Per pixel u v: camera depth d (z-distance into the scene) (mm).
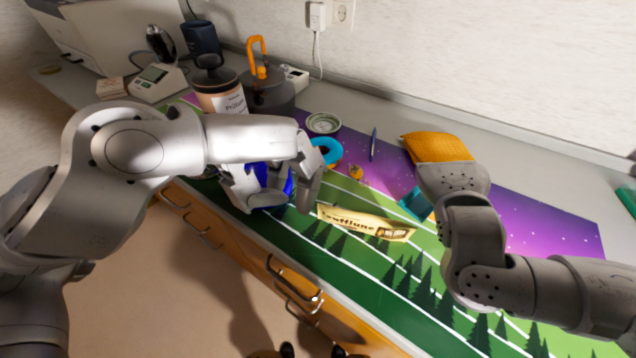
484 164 505
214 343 985
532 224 398
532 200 435
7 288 157
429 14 529
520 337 285
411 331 287
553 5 418
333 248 362
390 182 461
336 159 464
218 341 990
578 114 493
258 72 514
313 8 636
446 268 221
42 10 678
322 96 705
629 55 406
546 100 508
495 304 196
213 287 1141
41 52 831
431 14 527
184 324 1031
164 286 1140
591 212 420
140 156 124
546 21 435
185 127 140
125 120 120
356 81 718
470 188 256
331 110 650
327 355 963
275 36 816
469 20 496
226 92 394
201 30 737
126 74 765
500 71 522
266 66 573
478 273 202
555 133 537
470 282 203
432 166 311
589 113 482
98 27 661
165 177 144
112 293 1114
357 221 346
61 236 110
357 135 568
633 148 478
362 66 702
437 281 330
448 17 513
